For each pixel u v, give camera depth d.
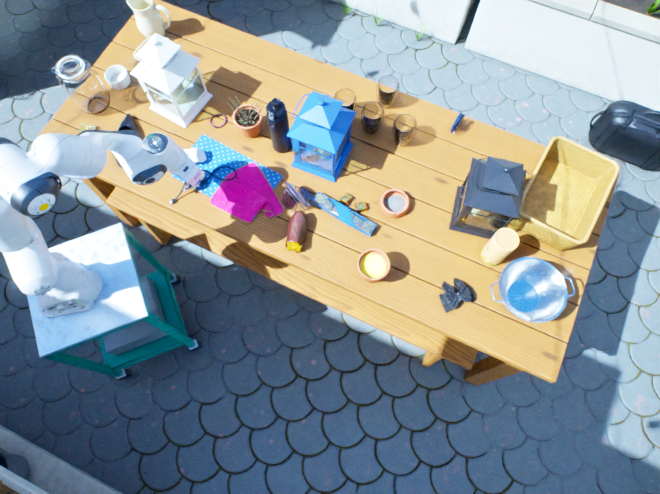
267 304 2.456
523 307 1.664
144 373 2.342
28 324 2.422
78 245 1.787
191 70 1.776
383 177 1.854
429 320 1.667
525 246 1.758
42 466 2.154
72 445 2.231
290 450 2.223
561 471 2.194
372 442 2.235
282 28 3.061
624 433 2.248
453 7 2.780
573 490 2.167
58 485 2.128
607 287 2.485
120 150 1.491
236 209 1.805
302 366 2.351
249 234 1.775
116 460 2.209
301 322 2.424
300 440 2.238
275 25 3.070
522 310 1.661
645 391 2.311
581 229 1.720
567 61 2.765
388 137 1.914
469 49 2.989
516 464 2.204
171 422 2.265
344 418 2.271
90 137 1.311
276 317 2.434
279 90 1.991
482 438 2.241
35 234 1.331
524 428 2.255
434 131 1.924
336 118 1.657
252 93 1.986
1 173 1.128
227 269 2.519
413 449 2.224
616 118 2.505
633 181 2.693
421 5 2.862
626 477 2.185
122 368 2.162
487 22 2.769
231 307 2.450
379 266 1.658
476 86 2.908
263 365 2.353
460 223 1.735
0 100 2.882
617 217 2.617
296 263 1.737
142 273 2.512
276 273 2.044
